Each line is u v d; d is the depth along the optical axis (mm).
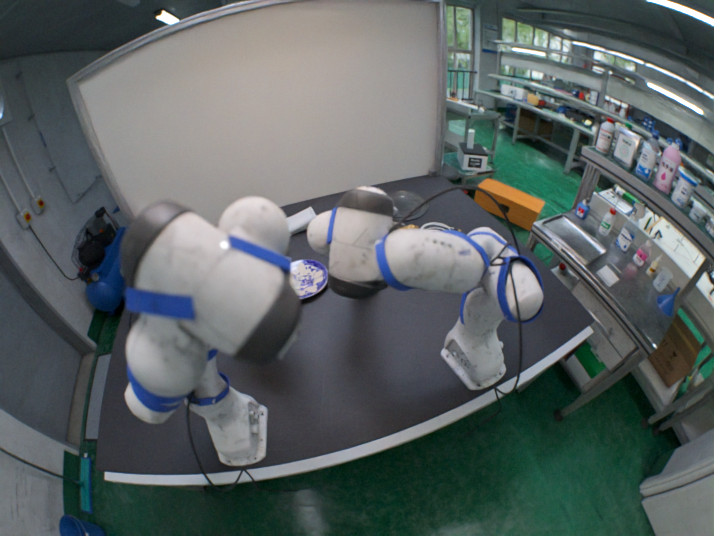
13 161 891
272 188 1416
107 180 1018
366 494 979
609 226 913
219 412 527
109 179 1018
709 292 519
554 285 889
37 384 970
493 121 4852
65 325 1380
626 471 643
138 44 689
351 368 771
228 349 244
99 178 2172
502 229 1171
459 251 443
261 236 309
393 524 849
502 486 883
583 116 2751
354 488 1007
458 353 713
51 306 1256
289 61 1010
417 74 1190
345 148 1383
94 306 1669
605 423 921
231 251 250
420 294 949
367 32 993
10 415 544
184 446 593
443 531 780
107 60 665
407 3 913
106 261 1744
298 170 1392
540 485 820
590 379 931
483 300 554
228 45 877
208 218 1406
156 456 557
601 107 2409
